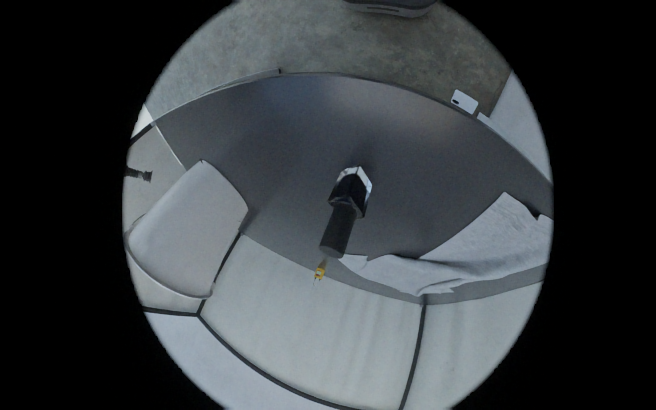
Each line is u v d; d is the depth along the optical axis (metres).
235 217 0.301
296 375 0.447
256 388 0.413
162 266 0.124
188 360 0.371
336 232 0.097
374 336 0.588
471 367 0.202
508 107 0.285
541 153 0.160
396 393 0.382
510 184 0.070
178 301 0.395
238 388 0.380
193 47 0.458
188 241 0.179
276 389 0.435
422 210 0.142
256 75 0.526
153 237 0.122
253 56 0.589
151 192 0.262
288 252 0.614
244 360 0.424
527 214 0.067
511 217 0.085
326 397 0.384
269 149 0.154
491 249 0.133
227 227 0.276
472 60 0.296
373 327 0.612
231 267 0.737
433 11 0.221
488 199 0.092
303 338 0.572
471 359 0.223
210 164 0.245
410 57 0.434
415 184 0.122
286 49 0.547
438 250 0.185
